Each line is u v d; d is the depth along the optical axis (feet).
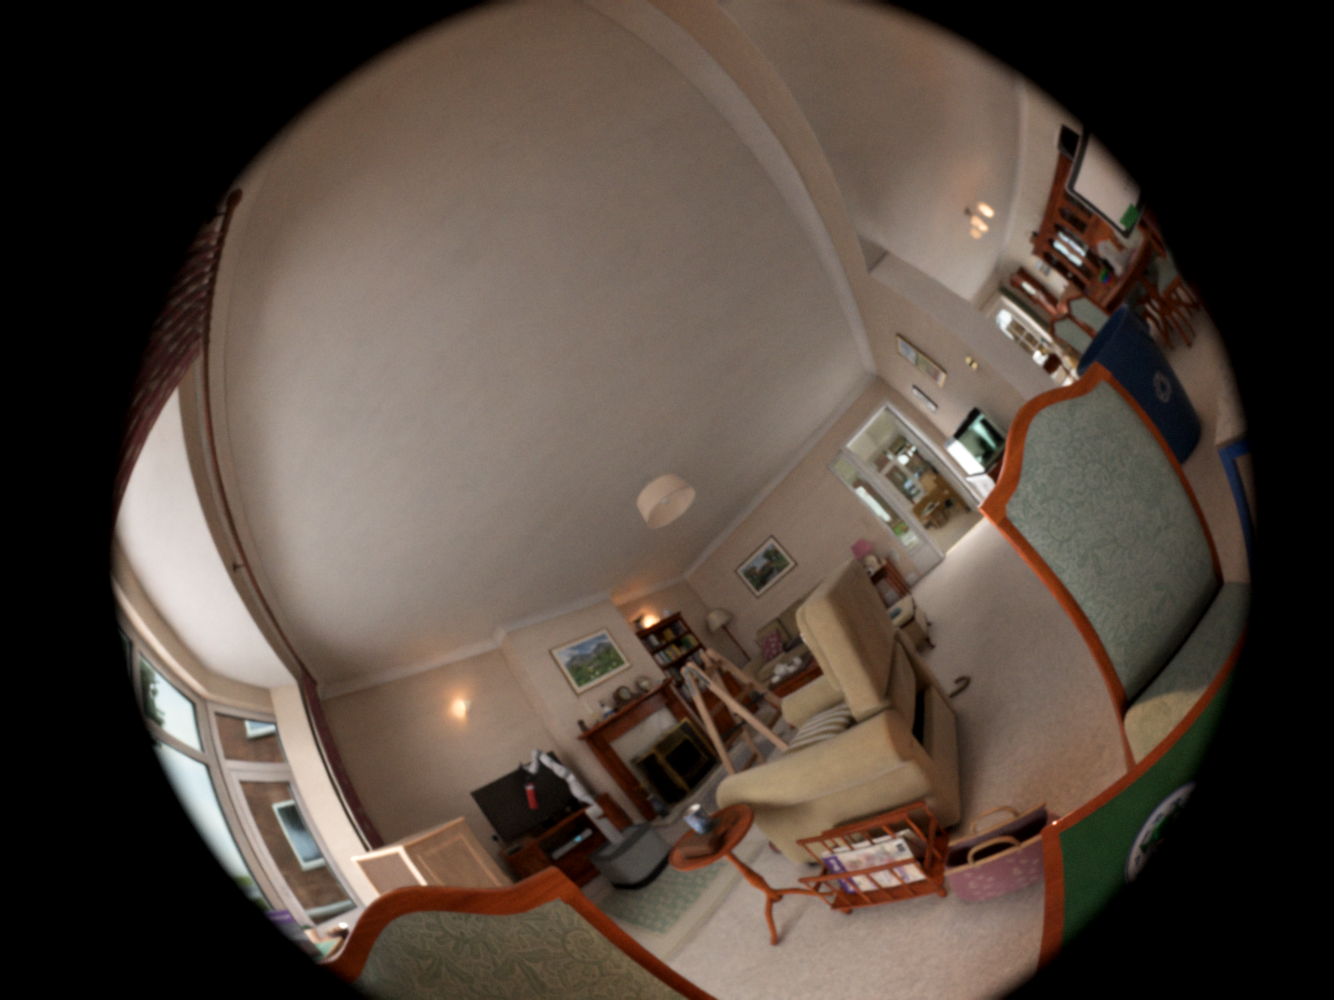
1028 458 1.335
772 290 5.883
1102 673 0.852
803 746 3.936
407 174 1.247
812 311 7.199
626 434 7.125
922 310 4.840
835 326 8.365
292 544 3.092
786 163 3.062
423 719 7.340
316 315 1.682
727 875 3.842
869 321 7.826
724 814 3.223
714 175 3.104
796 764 3.063
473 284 2.849
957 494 14.649
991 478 5.750
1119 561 0.820
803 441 14.795
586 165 2.295
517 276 3.128
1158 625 0.533
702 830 2.980
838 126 1.963
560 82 1.130
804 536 15.946
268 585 2.926
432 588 6.568
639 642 13.449
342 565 4.203
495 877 2.730
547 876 0.827
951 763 2.740
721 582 18.876
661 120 2.051
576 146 2.008
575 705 9.899
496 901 0.627
